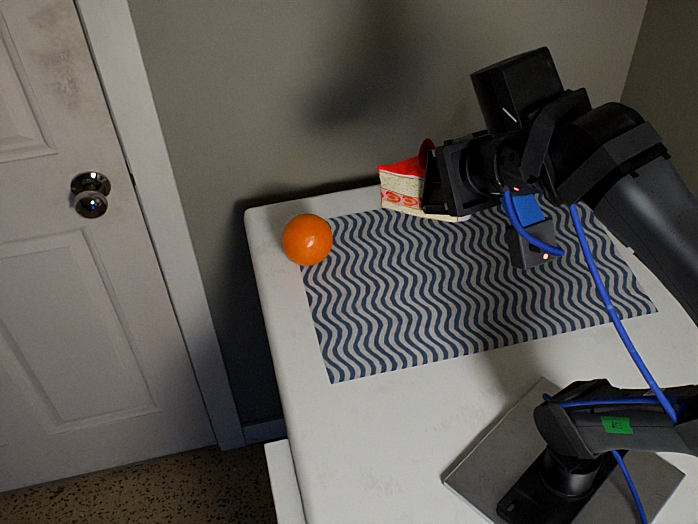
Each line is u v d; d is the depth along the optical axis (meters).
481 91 0.663
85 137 1.179
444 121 1.328
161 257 1.381
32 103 1.121
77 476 1.887
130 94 1.125
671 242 0.557
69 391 1.630
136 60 1.087
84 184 1.231
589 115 0.603
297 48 1.154
